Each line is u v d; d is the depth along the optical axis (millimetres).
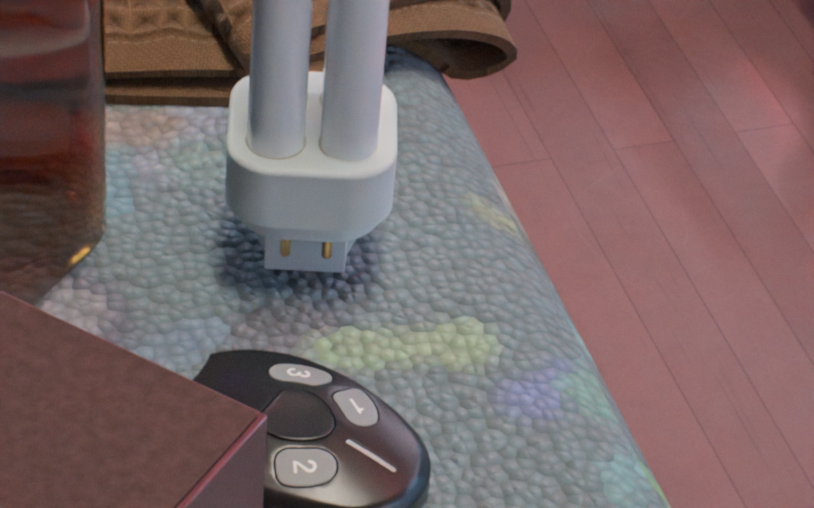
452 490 465
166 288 503
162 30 551
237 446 394
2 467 386
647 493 477
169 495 384
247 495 406
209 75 549
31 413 395
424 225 525
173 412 398
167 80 552
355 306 503
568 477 470
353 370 488
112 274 505
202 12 556
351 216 486
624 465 481
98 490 383
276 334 495
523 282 519
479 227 529
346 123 475
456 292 509
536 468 471
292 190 481
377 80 470
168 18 554
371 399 467
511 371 492
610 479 473
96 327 492
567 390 492
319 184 480
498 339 499
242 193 484
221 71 548
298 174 478
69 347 408
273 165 479
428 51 583
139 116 547
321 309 502
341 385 468
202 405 400
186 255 512
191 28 553
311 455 452
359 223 487
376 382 486
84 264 507
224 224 520
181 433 395
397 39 562
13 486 383
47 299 498
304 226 487
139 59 547
